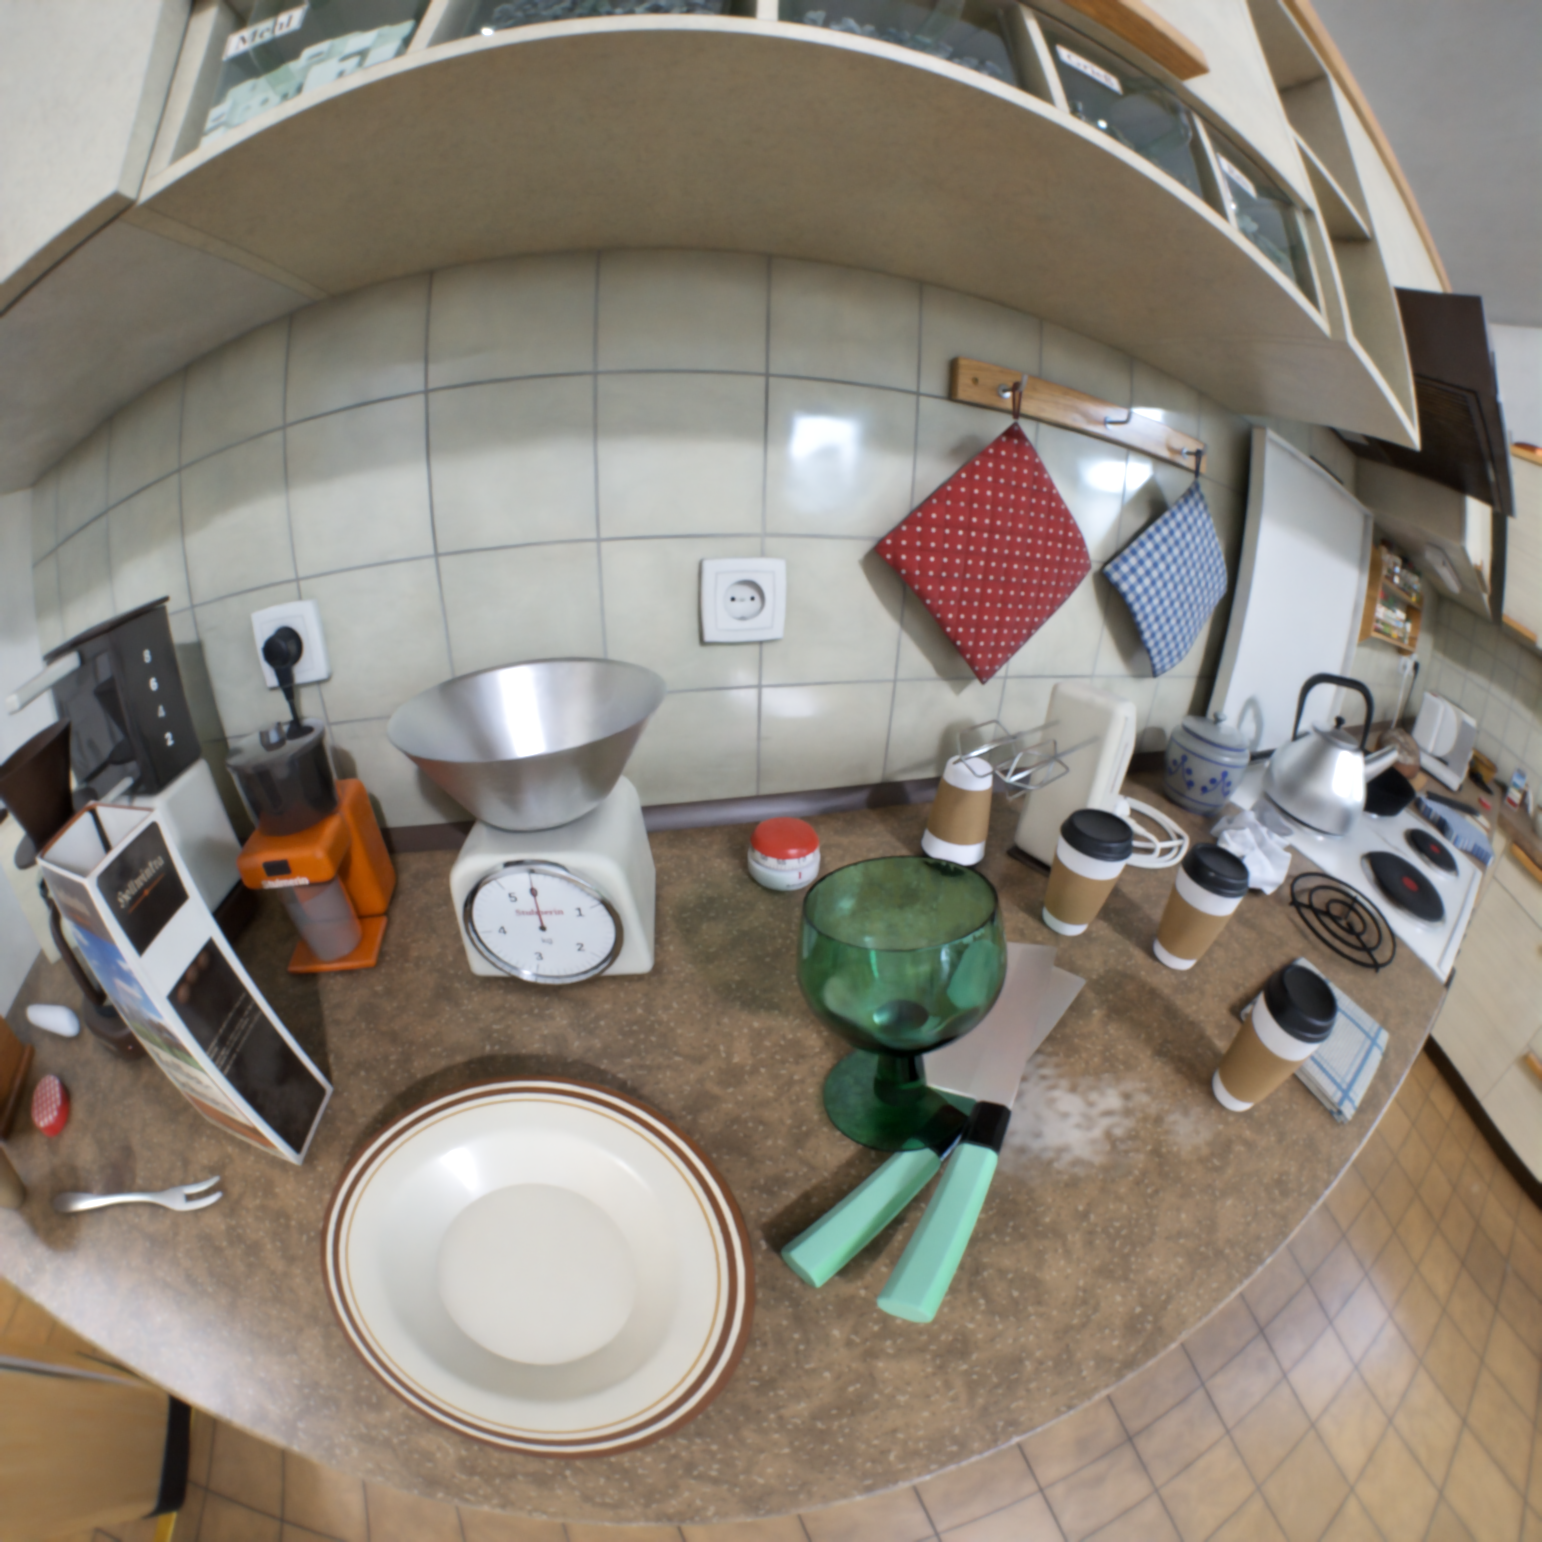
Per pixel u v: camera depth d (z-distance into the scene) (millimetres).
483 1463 76
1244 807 636
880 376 438
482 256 301
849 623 547
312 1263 157
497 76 83
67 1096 120
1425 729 816
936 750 643
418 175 153
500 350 358
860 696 587
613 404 405
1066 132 119
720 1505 79
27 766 134
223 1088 173
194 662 385
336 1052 301
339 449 355
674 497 455
